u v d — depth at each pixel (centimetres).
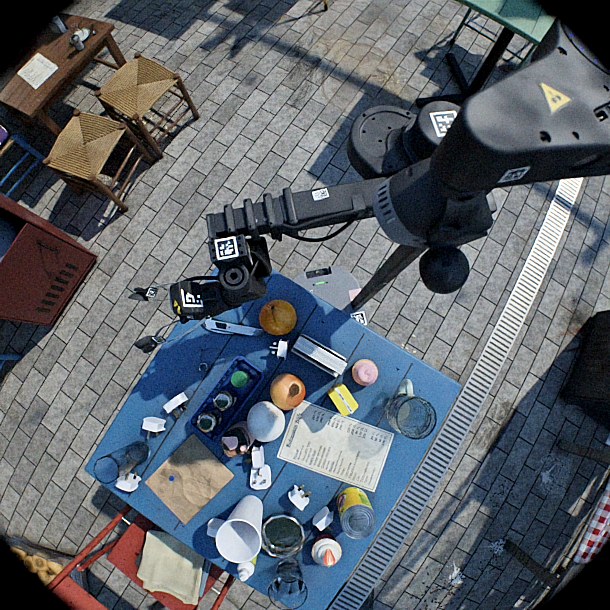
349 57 182.5
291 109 176.0
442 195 23.5
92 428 148.5
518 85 18.3
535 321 158.3
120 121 160.5
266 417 72.0
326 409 80.1
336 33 185.6
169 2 190.8
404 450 78.8
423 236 29.1
